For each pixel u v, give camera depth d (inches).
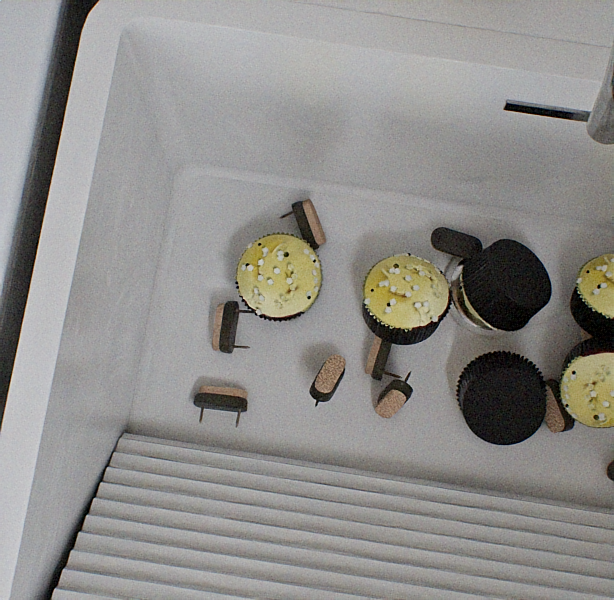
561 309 41.96
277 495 38.01
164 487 37.92
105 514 36.47
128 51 33.90
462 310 41.90
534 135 36.38
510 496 39.77
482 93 34.28
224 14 32.94
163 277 42.15
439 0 33.02
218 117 38.68
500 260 40.26
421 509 38.46
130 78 34.63
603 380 38.94
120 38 32.95
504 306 39.87
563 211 41.81
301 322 41.89
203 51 34.44
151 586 33.71
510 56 32.72
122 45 33.26
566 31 32.85
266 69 34.92
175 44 34.29
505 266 40.25
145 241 39.54
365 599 34.28
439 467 40.96
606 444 41.10
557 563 36.89
